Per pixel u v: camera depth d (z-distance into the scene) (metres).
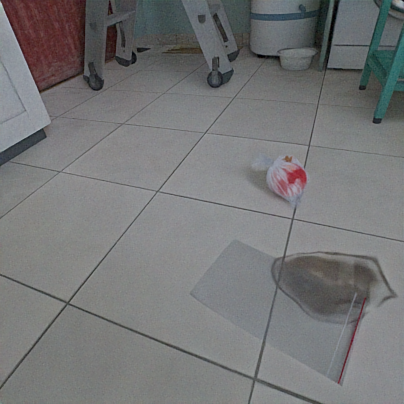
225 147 0.864
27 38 1.339
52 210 0.693
